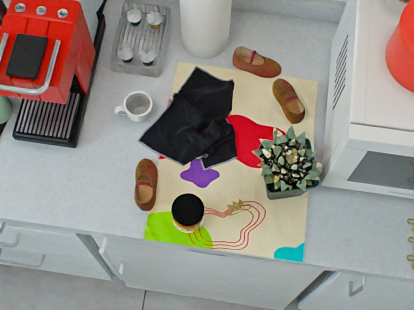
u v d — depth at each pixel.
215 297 1.950
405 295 1.487
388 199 1.258
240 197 1.255
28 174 1.269
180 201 1.166
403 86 1.047
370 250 1.218
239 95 1.342
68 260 1.738
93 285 2.075
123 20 1.407
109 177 1.268
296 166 1.143
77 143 1.296
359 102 1.039
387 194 1.241
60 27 1.140
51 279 2.081
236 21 1.414
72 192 1.255
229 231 1.228
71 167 1.276
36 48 1.108
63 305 2.049
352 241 1.224
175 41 1.392
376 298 1.580
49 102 1.274
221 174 1.273
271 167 1.161
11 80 1.100
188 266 1.527
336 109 1.183
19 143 1.294
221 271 1.524
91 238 1.557
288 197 1.249
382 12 1.107
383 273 1.201
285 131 1.311
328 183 1.232
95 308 2.047
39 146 1.292
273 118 1.322
